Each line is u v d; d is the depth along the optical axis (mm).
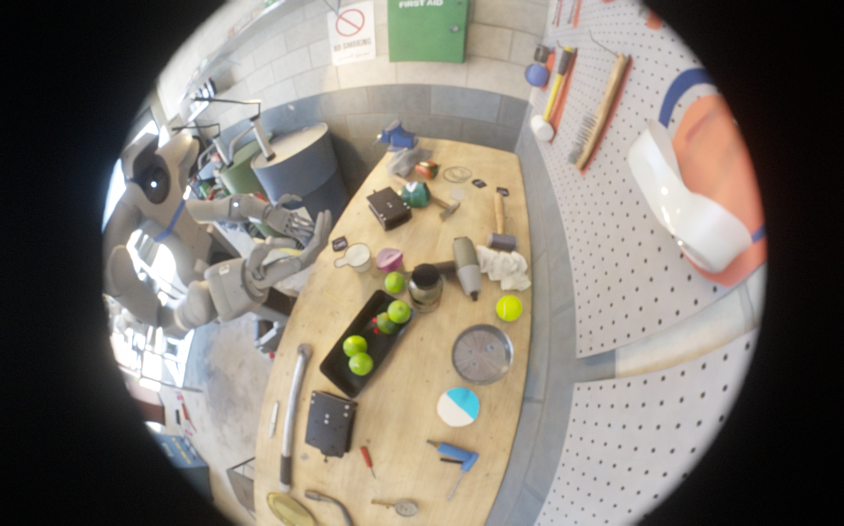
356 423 361
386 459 315
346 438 307
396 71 795
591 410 165
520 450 299
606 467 82
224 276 204
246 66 559
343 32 547
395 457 321
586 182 304
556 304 404
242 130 1118
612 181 223
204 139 1034
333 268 580
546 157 523
